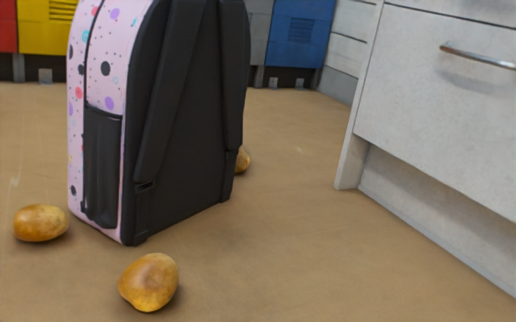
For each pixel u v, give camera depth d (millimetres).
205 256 794
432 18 863
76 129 762
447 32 837
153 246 797
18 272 683
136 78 670
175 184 828
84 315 626
